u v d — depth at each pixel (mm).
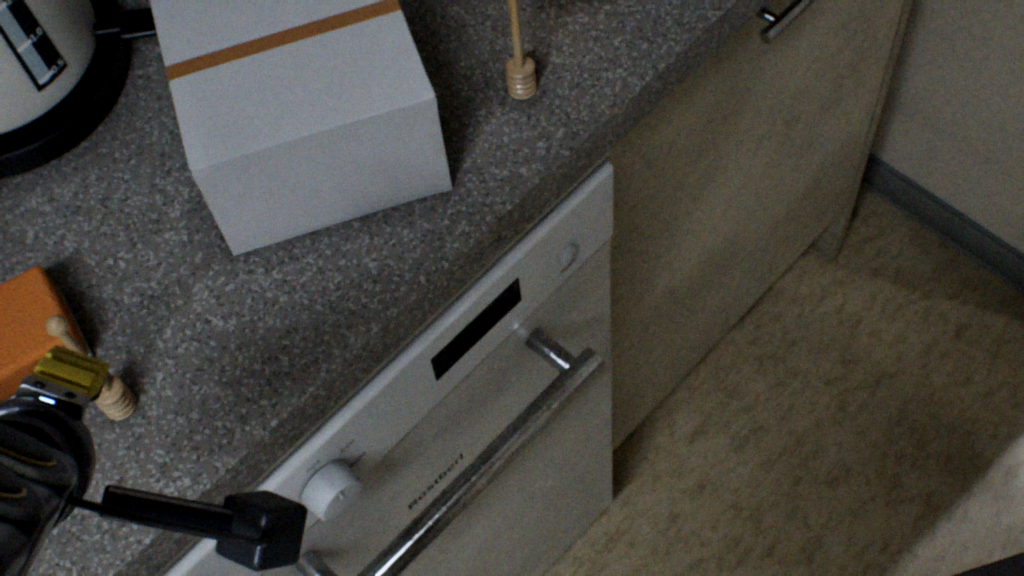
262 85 767
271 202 793
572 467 1336
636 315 1296
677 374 1554
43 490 365
